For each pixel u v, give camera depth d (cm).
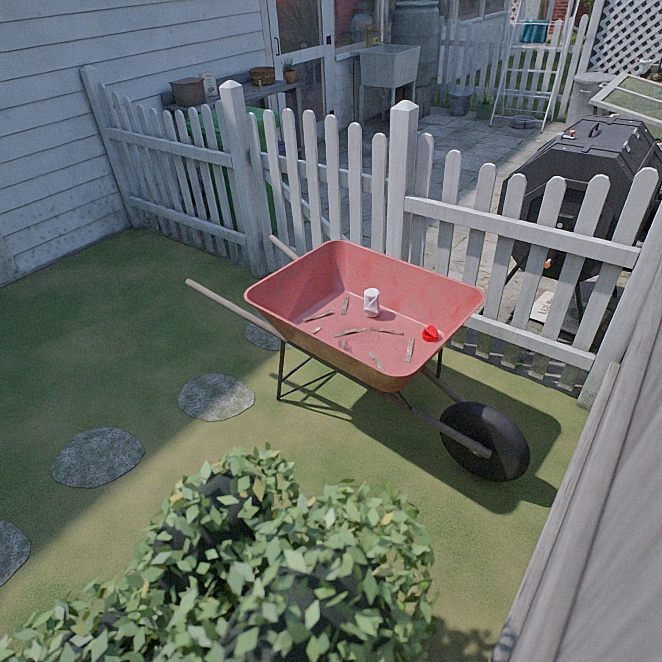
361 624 70.9
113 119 323.5
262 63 435.6
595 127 212.1
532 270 195.7
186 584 93.3
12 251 318.8
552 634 56.0
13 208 309.9
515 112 585.6
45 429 218.0
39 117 303.6
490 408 167.7
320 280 213.4
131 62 339.0
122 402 229.5
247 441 207.3
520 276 300.5
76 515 182.5
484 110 574.3
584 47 504.9
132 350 260.6
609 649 35.4
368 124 588.0
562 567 62.1
